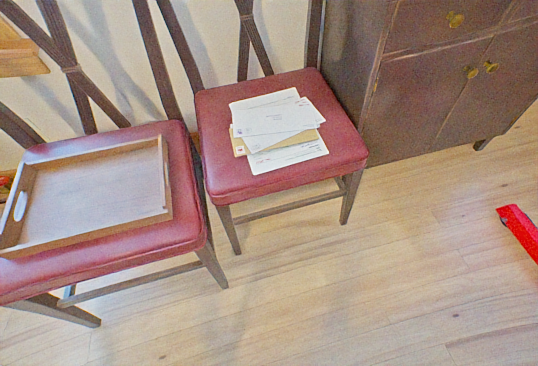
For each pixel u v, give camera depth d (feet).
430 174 4.519
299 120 3.070
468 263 3.804
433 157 4.683
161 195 2.503
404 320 3.484
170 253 2.599
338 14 3.224
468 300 3.581
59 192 2.744
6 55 3.032
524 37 3.019
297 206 3.419
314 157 2.856
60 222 2.581
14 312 3.728
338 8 3.193
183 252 2.639
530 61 3.305
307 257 3.901
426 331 3.420
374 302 3.590
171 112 3.192
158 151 2.943
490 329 3.430
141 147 2.950
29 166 2.813
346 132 3.030
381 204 4.277
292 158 2.857
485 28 2.798
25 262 2.430
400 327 3.446
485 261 3.813
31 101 3.608
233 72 3.942
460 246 3.921
